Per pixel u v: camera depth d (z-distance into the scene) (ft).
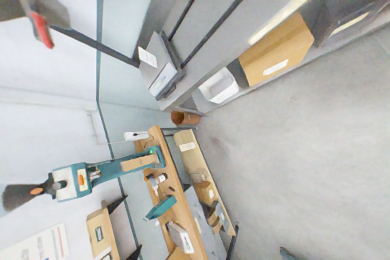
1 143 1.885
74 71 2.182
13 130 2.027
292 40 1.470
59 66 2.010
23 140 2.065
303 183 2.631
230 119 3.658
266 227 3.437
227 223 3.652
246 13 0.935
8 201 1.314
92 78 2.460
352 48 1.875
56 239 1.897
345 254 2.348
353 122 1.995
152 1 1.417
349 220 2.228
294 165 2.691
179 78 1.599
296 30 1.429
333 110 2.130
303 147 2.522
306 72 2.291
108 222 1.979
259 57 1.755
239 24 0.986
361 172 2.027
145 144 3.490
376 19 1.319
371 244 2.088
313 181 2.502
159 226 3.229
